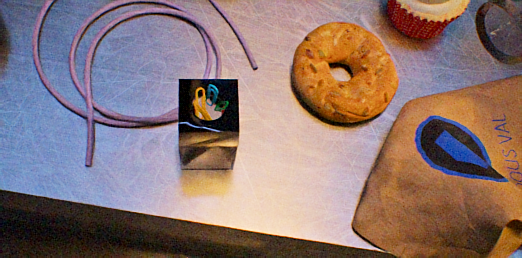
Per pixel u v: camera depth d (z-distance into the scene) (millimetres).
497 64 588
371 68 543
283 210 514
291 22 587
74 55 555
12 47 554
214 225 505
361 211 508
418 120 523
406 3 557
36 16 568
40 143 520
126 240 596
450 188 476
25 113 529
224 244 572
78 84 539
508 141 539
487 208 456
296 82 544
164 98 546
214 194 515
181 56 563
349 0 603
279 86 559
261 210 512
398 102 563
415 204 492
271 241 521
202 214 507
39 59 551
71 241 591
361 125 551
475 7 612
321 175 529
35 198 507
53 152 518
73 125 529
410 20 569
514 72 586
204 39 568
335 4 600
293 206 516
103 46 561
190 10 584
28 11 570
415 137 512
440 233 486
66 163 515
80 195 505
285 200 517
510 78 574
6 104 531
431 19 555
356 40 555
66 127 527
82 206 508
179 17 580
